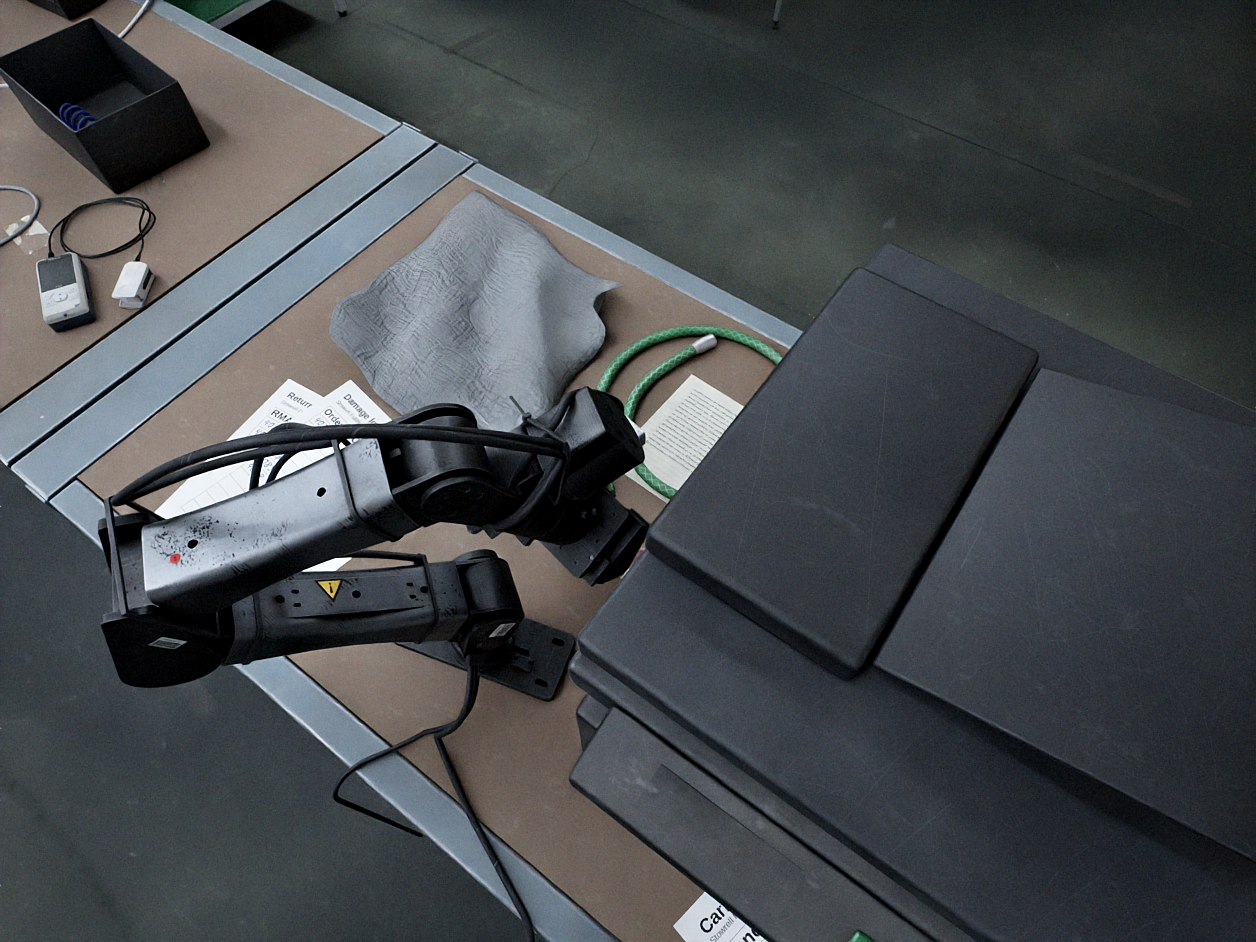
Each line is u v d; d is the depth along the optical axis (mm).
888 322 497
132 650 505
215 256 1117
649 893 705
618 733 420
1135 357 518
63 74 1248
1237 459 418
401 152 1238
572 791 749
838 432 453
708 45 2942
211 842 1526
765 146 2637
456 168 1219
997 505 429
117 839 1527
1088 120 2724
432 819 736
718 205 2484
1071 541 407
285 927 1453
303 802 1565
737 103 2759
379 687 799
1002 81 2839
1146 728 344
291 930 1451
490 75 2833
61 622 1754
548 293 1044
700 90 2796
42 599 1782
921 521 423
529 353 974
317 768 1598
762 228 2431
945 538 422
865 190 2526
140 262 1070
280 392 991
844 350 484
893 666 383
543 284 1045
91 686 1681
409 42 2937
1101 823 370
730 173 2564
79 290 1039
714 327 1034
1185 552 391
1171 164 2605
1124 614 377
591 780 421
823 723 393
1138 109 2759
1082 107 2762
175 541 496
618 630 418
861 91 2801
